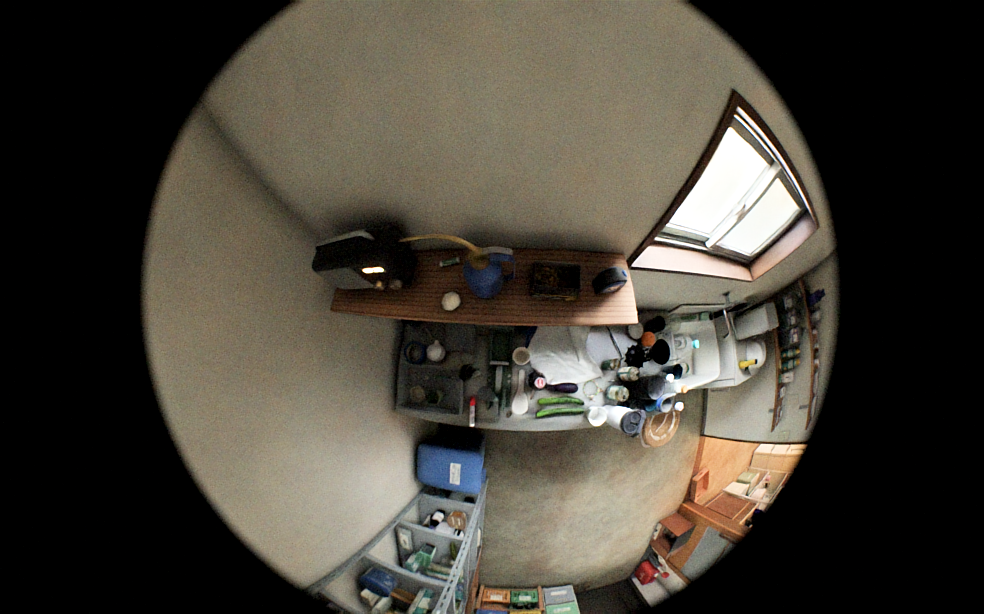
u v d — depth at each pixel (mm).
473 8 56
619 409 586
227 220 140
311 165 228
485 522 1028
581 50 92
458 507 816
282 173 216
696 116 98
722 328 748
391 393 834
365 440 580
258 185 201
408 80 140
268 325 281
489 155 259
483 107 186
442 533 516
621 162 228
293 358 351
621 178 256
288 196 279
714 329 766
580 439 1284
